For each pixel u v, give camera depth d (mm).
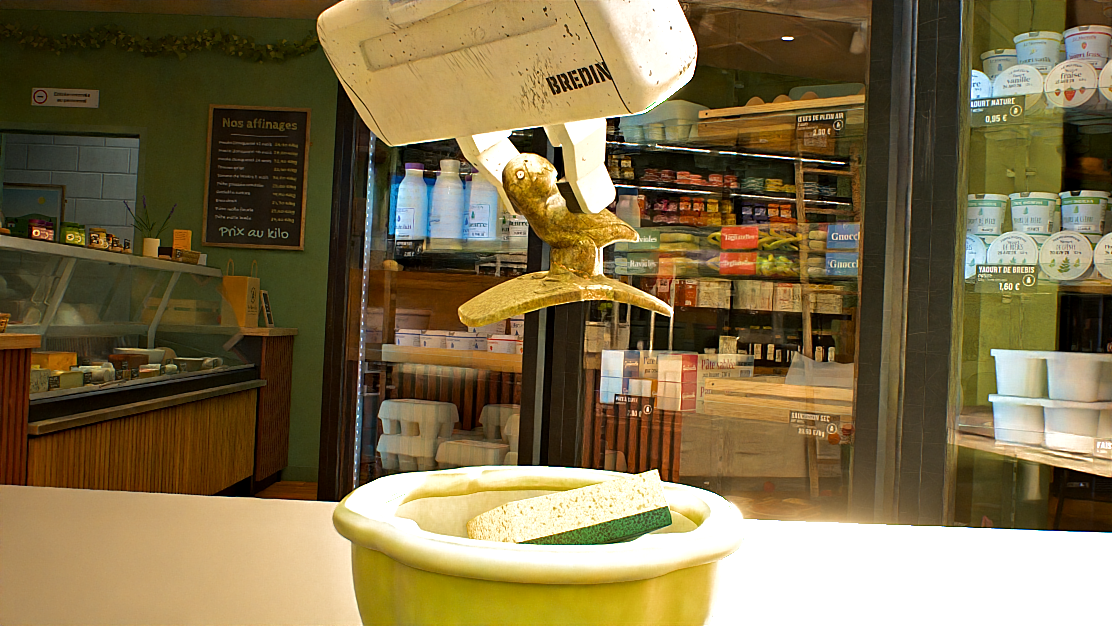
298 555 674
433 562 372
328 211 6249
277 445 5943
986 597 643
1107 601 642
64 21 6257
